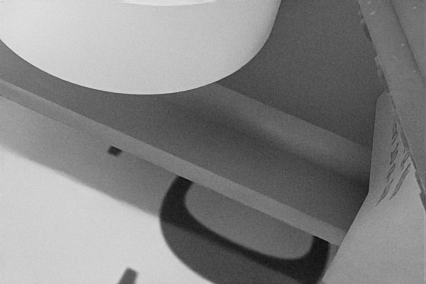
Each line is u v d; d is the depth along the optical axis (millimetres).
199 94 194
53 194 338
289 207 180
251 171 184
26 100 189
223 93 192
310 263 338
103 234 329
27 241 321
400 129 75
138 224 336
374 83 173
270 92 187
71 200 337
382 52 79
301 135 191
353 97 178
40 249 320
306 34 171
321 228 179
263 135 191
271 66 181
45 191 338
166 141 186
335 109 183
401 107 73
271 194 181
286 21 170
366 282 133
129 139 185
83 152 355
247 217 347
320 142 190
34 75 192
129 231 333
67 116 187
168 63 121
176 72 123
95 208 337
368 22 83
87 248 324
